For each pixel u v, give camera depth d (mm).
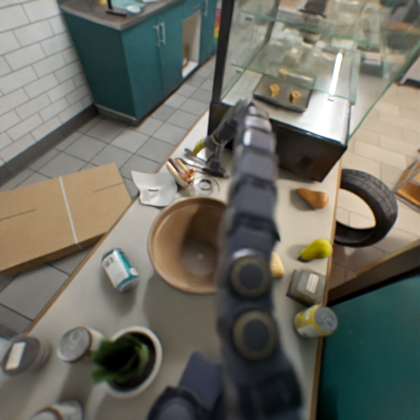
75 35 1880
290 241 759
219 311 250
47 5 1691
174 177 827
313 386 539
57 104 2026
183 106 2736
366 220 2031
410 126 3021
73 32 1867
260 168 307
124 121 2419
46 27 1732
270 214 276
